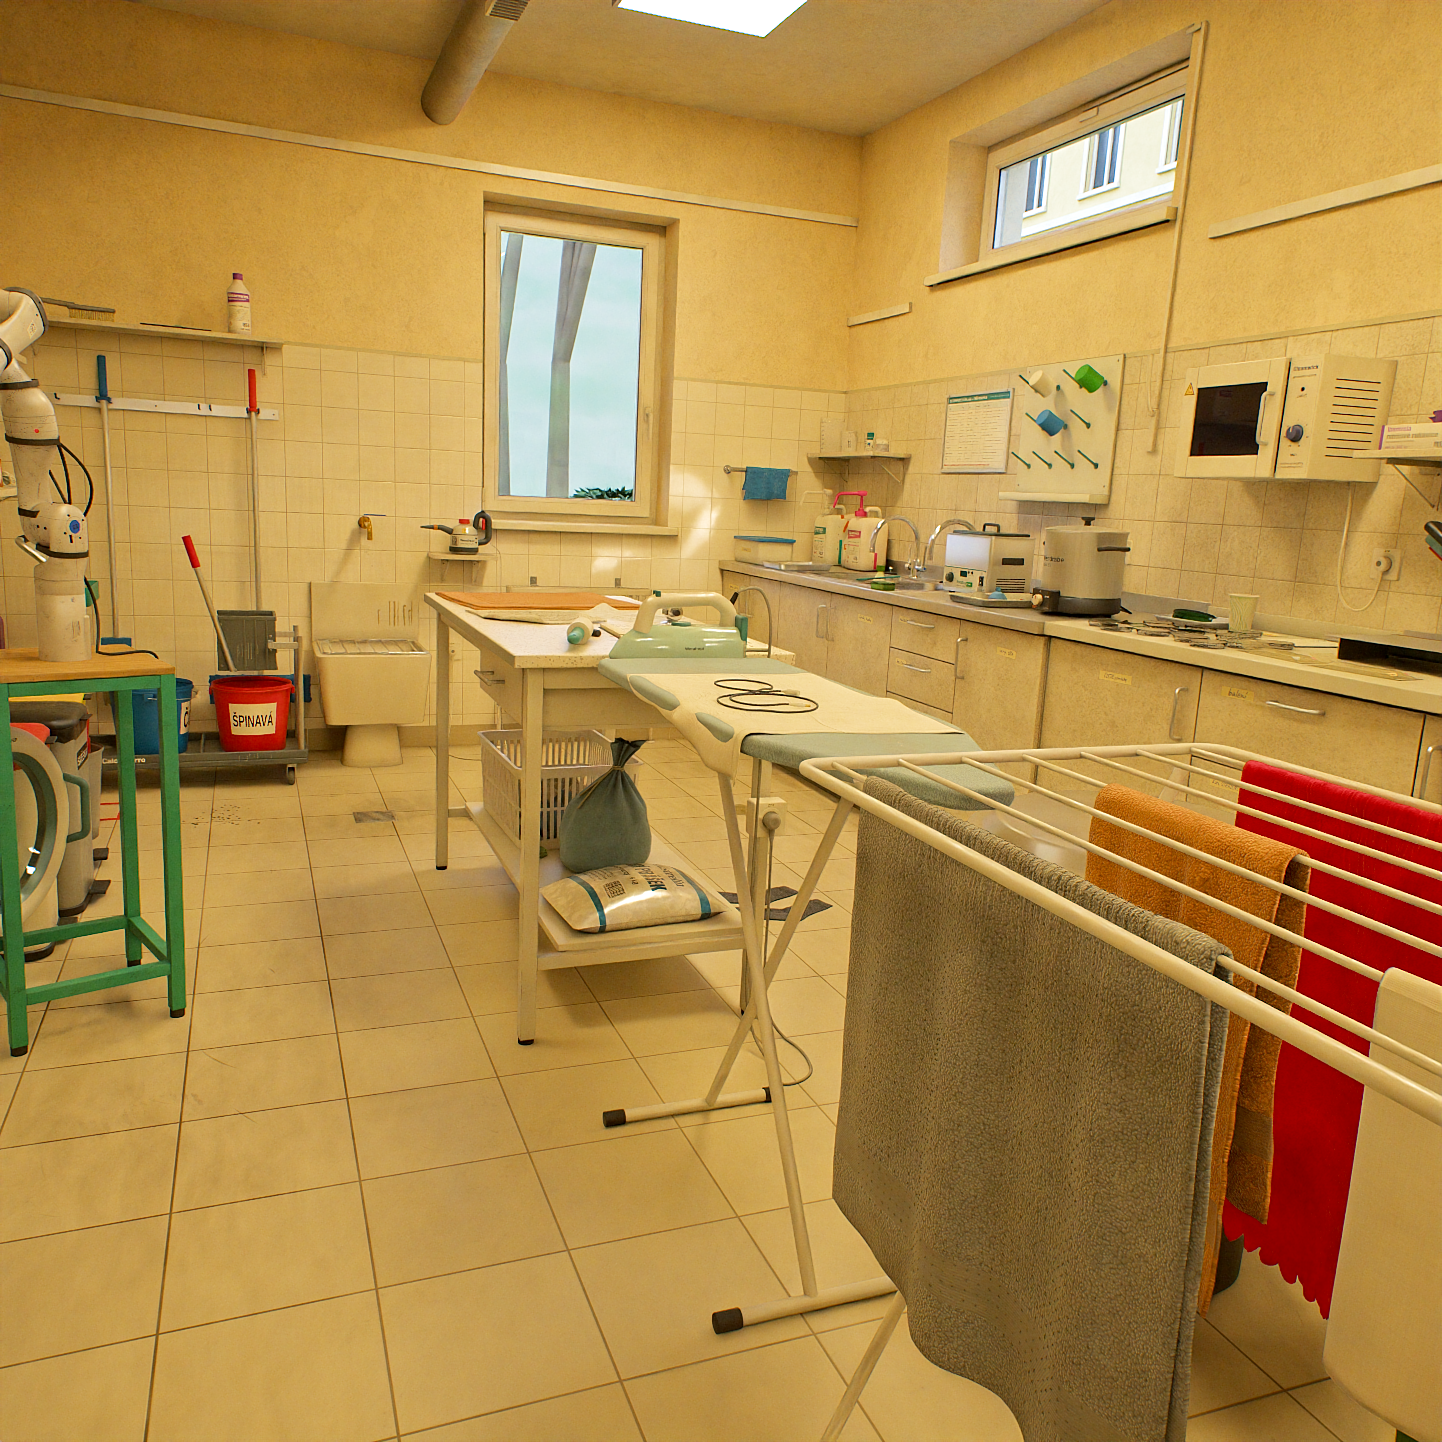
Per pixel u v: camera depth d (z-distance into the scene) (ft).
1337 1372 2.462
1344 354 10.711
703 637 7.907
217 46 15.430
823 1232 6.642
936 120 16.802
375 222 16.468
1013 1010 3.158
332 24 15.288
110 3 14.949
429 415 17.199
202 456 16.240
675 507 18.810
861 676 14.989
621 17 14.515
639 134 17.527
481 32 13.136
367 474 17.045
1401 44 10.184
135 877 9.562
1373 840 3.935
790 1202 6.148
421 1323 5.796
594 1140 7.449
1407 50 10.134
